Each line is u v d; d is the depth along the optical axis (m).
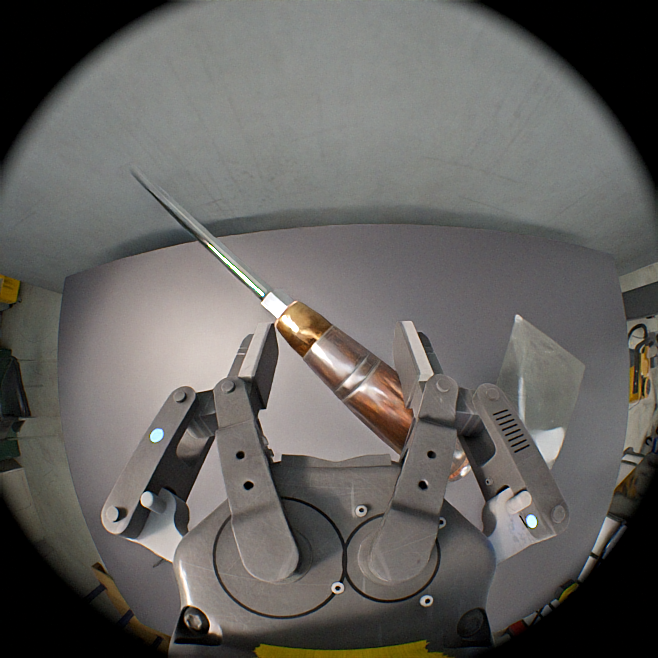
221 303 0.432
